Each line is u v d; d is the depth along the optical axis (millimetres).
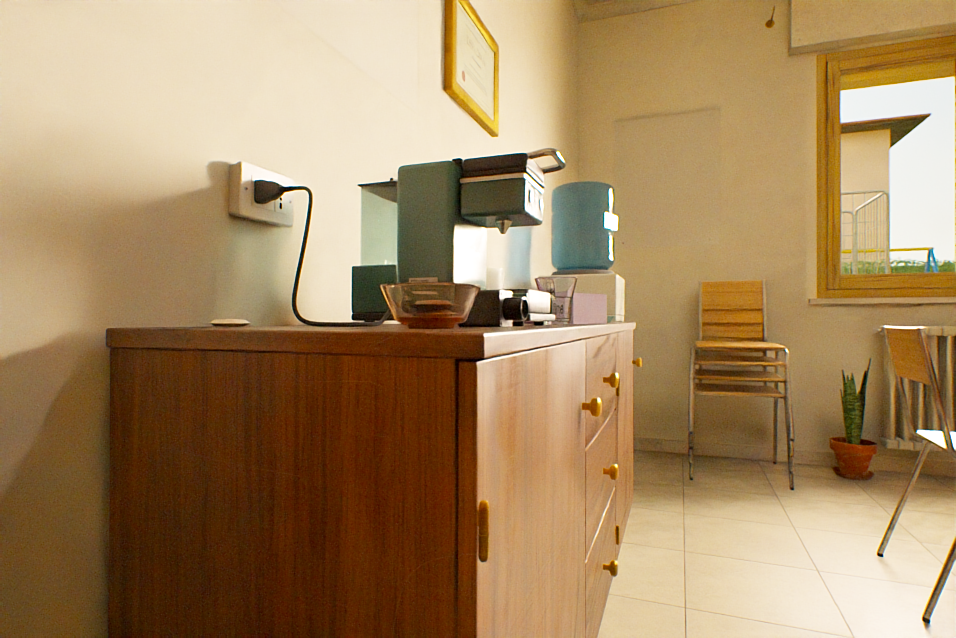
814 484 2682
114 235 637
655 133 3371
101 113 623
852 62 2997
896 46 2932
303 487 513
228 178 798
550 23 2774
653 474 2848
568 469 821
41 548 564
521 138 2269
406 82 1316
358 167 1120
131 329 589
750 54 3184
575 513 876
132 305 658
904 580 1696
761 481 2730
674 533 2063
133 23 659
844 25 2931
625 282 3430
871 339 2962
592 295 1250
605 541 1227
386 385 481
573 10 3371
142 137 670
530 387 612
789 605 1545
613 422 1373
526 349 566
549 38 2753
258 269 854
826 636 1395
